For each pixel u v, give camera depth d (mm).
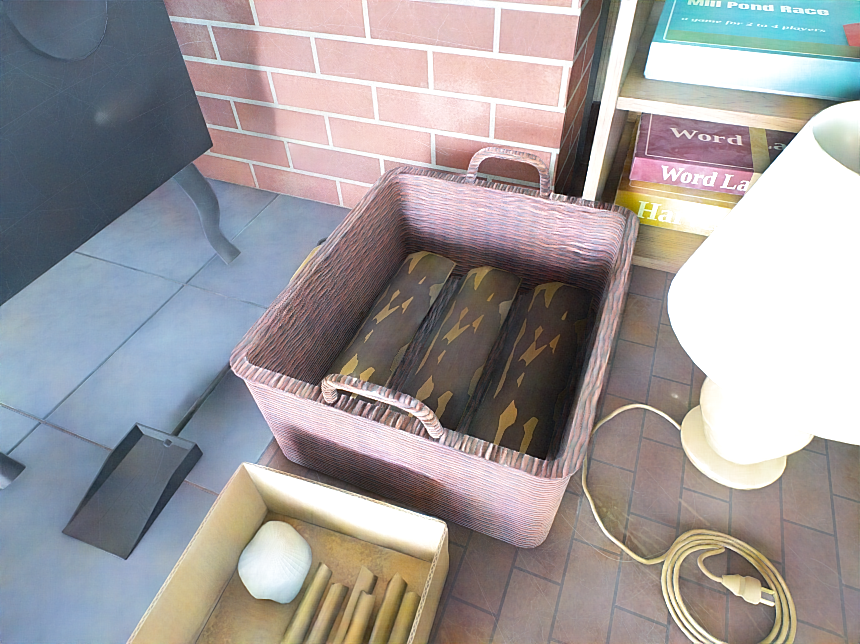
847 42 679
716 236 538
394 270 947
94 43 684
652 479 698
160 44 777
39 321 932
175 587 527
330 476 717
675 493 684
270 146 1107
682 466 709
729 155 833
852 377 439
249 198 1173
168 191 1204
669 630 578
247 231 1090
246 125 1094
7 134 621
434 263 881
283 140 1083
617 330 878
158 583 624
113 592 619
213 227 968
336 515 626
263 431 762
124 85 741
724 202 817
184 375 837
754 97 687
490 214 849
